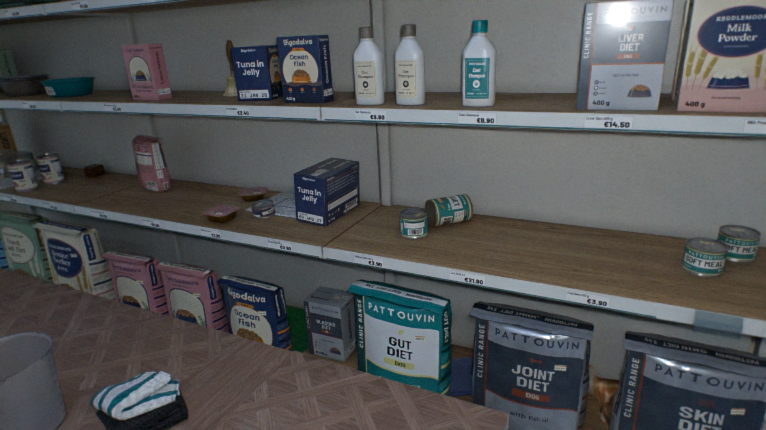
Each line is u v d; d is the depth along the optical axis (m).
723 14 0.804
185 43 1.665
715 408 0.935
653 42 0.862
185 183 1.853
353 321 1.555
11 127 2.302
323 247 1.229
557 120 0.928
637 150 1.163
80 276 1.803
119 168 2.049
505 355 1.111
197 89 1.710
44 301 1.392
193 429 0.903
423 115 1.044
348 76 1.435
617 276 1.017
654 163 1.156
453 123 1.020
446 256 1.146
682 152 1.123
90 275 1.792
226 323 1.634
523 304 1.432
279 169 1.668
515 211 1.348
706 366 0.918
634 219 1.218
